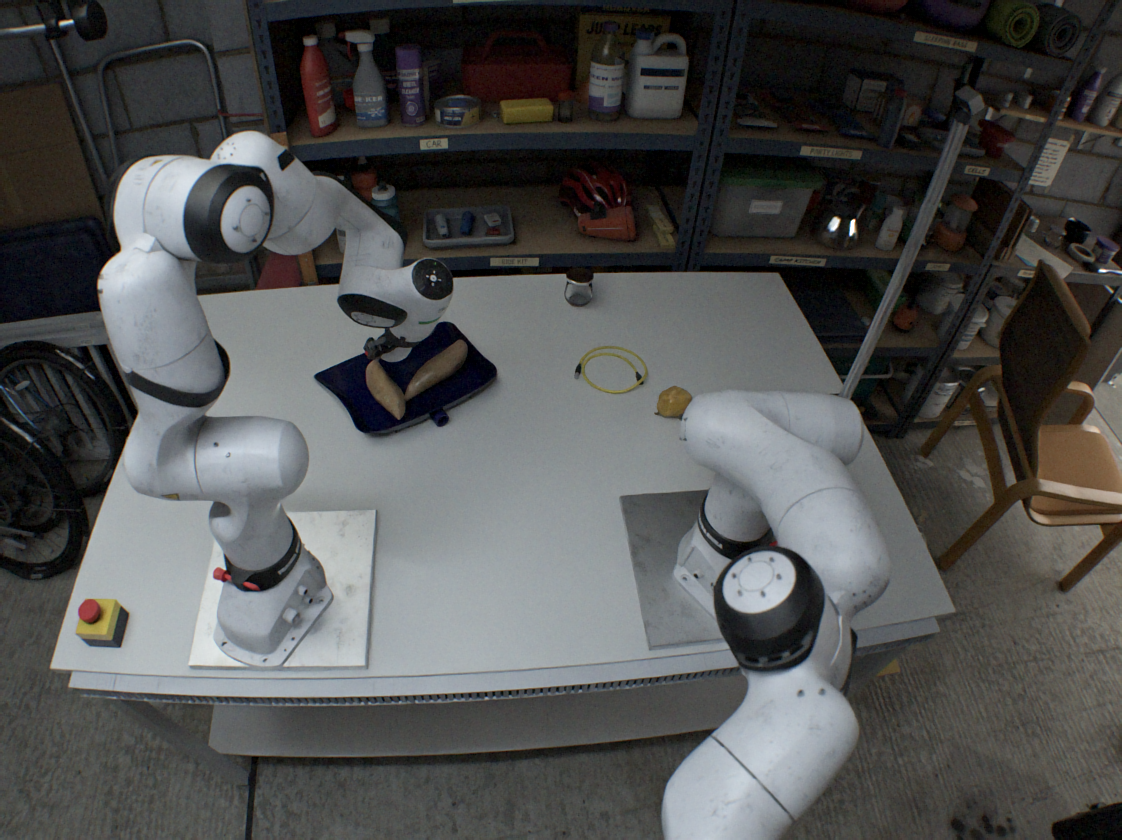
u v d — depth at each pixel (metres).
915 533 1.158
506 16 1.661
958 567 2.147
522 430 1.306
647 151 2.025
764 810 0.460
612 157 2.033
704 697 1.610
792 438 0.738
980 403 2.133
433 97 1.669
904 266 1.094
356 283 0.948
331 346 1.464
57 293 1.933
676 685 1.632
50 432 1.971
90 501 2.206
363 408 1.317
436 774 1.660
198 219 0.554
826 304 2.249
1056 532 2.251
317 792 1.597
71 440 2.109
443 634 1.005
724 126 1.524
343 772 1.643
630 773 1.681
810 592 0.533
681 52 1.501
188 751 1.302
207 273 2.182
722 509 0.932
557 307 1.586
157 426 0.668
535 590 1.065
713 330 1.549
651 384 1.411
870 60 1.802
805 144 1.573
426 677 0.957
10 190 1.747
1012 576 2.115
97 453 2.318
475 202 1.970
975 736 1.714
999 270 1.929
